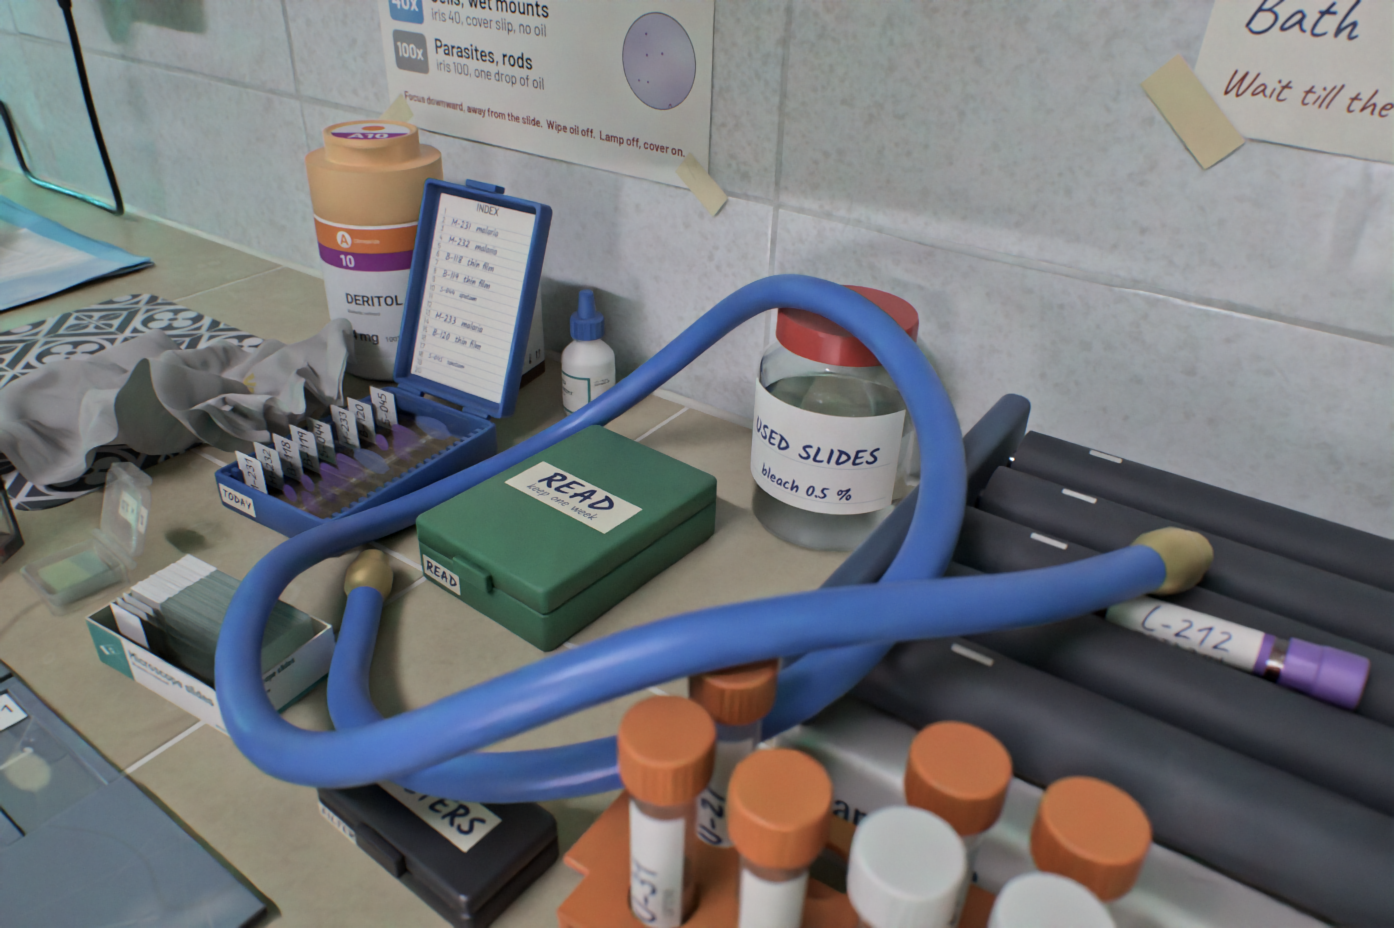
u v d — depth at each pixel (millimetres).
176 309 735
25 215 876
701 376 626
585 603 441
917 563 303
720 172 556
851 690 312
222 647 359
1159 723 277
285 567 413
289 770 281
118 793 355
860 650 287
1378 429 424
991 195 476
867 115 494
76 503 520
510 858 322
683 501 478
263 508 499
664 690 417
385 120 625
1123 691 298
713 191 562
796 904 229
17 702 396
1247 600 339
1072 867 209
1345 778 271
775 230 552
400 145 591
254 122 777
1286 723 280
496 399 575
